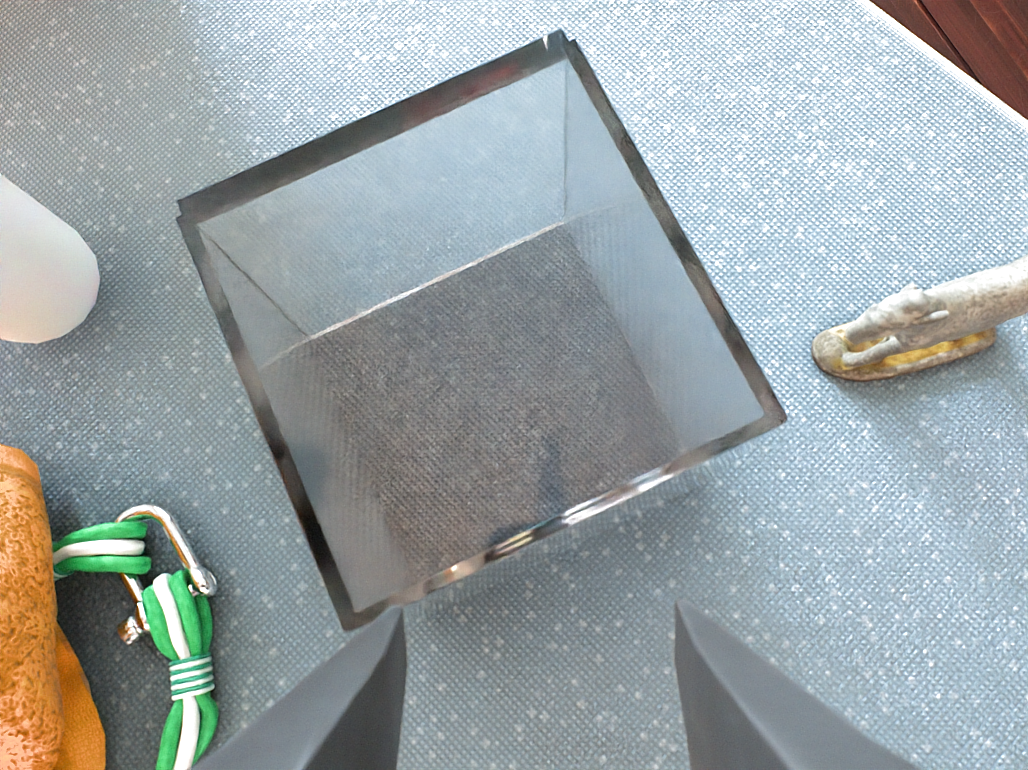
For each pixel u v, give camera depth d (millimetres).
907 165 227
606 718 199
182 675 197
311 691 97
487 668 203
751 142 230
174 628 198
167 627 199
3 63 247
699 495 210
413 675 204
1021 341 215
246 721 203
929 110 230
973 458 209
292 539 212
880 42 235
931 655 199
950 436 210
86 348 226
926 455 209
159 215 234
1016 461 208
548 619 205
